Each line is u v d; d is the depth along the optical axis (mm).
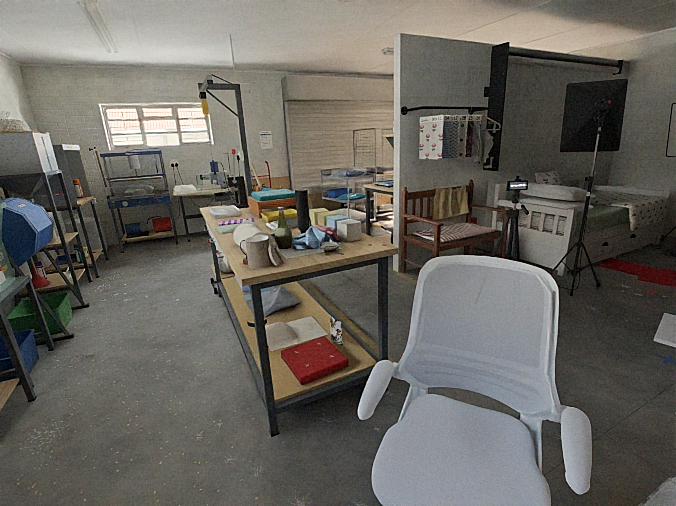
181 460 1587
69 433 1764
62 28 3294
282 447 1637
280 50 4543
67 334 2682
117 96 4942
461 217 3953
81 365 2339
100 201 5188
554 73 3954
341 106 6461
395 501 949
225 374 2187
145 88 5066
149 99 5124
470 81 3507
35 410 1933
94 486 1473
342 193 5753
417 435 1126
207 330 2728
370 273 3749
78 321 2965
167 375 2200
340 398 1937
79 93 4741
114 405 1953
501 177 4009
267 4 3028
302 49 4548
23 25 3147
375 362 1954
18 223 2432
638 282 3210
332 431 1716
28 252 2502
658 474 1404
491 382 1203
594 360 2145
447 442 1104
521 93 3804
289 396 1731
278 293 2662
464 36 4267
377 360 2002
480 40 4472
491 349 1155
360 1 3060
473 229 3523
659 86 4375
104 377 2204
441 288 1205
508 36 4332
